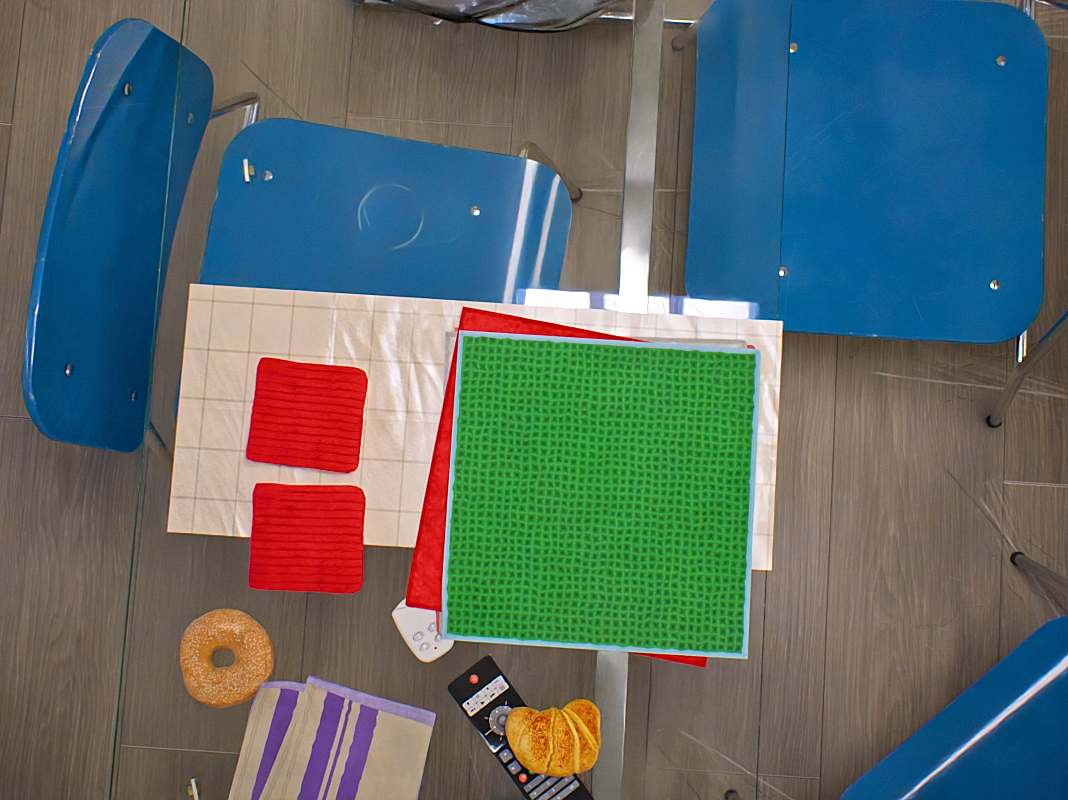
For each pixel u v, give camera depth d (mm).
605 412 1695
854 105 2052
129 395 1809
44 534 2418
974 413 2445
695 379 1700
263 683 1648
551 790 1636
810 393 2448
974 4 2057
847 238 2029
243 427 1701
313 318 1716
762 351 1713
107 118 1706
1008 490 2430
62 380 1675
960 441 2440
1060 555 2418
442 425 1695
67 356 1684
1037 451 2438
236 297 1719
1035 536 2421
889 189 2040
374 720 1651
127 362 1803
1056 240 2480
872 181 2041
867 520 2424
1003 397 2198
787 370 2453
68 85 2507
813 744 2381
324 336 1714
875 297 2015
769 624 2404
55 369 1664
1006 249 2024
